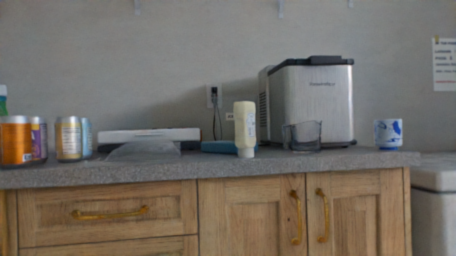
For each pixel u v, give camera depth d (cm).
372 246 79.8
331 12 139.8
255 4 134.6
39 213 68.0
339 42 140.4
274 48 135.8
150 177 67.0
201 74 131.0
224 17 132.5
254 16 134.5
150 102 127.8
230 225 74.5
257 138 134.5
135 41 127.0
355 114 141.4
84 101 123.9
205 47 131.3
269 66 112.3
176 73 129.4
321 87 92.3
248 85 134.0
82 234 68.7
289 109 91.6
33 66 121.2
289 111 91.6
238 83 133.3
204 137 131.1
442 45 148.1
